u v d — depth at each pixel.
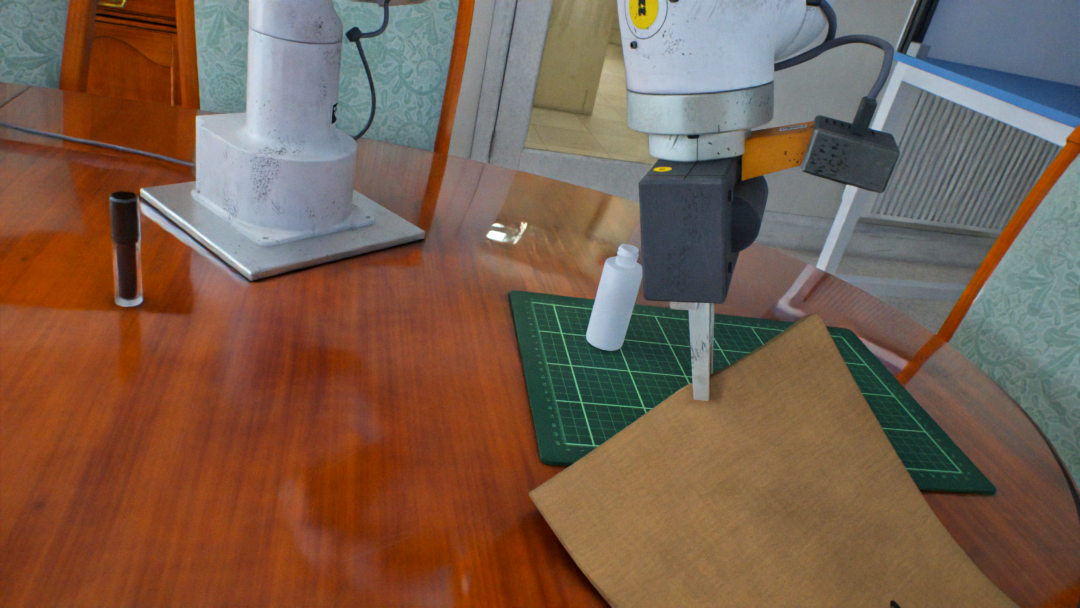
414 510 0.455
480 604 0.405
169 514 0.417
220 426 0.486
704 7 0.361
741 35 0.370
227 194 0.709
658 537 0.449
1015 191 3.209
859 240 3.259
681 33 0.369
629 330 0.699
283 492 0.447
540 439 0.534
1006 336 0.925
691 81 0.377
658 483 0.467
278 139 0.691
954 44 2.140
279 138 0.691
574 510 0.451
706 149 0.399
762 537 0.457
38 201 0.698
